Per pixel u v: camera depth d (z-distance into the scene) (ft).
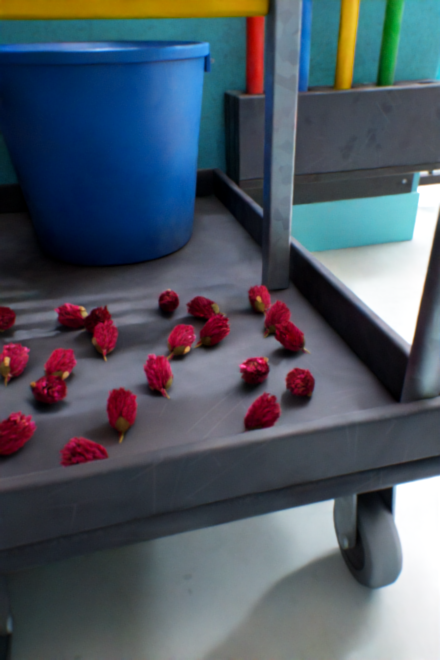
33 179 2.043
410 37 3.022
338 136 2.895
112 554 1.540
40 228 2.207
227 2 1.509
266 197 1.817
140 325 1.752
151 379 1.415
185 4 1.486
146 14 1.476
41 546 1.036
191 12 1.500
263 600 1.410
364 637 1.324
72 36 2.616
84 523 1.028
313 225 3.410
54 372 1.444
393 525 1.332
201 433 1.285
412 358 1.130
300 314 1.796
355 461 1.139
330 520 1.628
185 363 1.551
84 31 2.619
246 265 2.168
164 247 2.237
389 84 2.910
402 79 3.123
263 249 1.932
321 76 2.999
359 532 1.363
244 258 2.233
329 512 1.654
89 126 1.855
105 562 1.518
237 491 1.093
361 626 1.348
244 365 1.417
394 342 1.355
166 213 2.159
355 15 2.704
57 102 1.810
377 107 2.873
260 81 2.739
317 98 2.770
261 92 2.769
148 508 1.052
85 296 1.948
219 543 1.564
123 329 1.731
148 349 1.622
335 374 1.488
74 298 1.935
